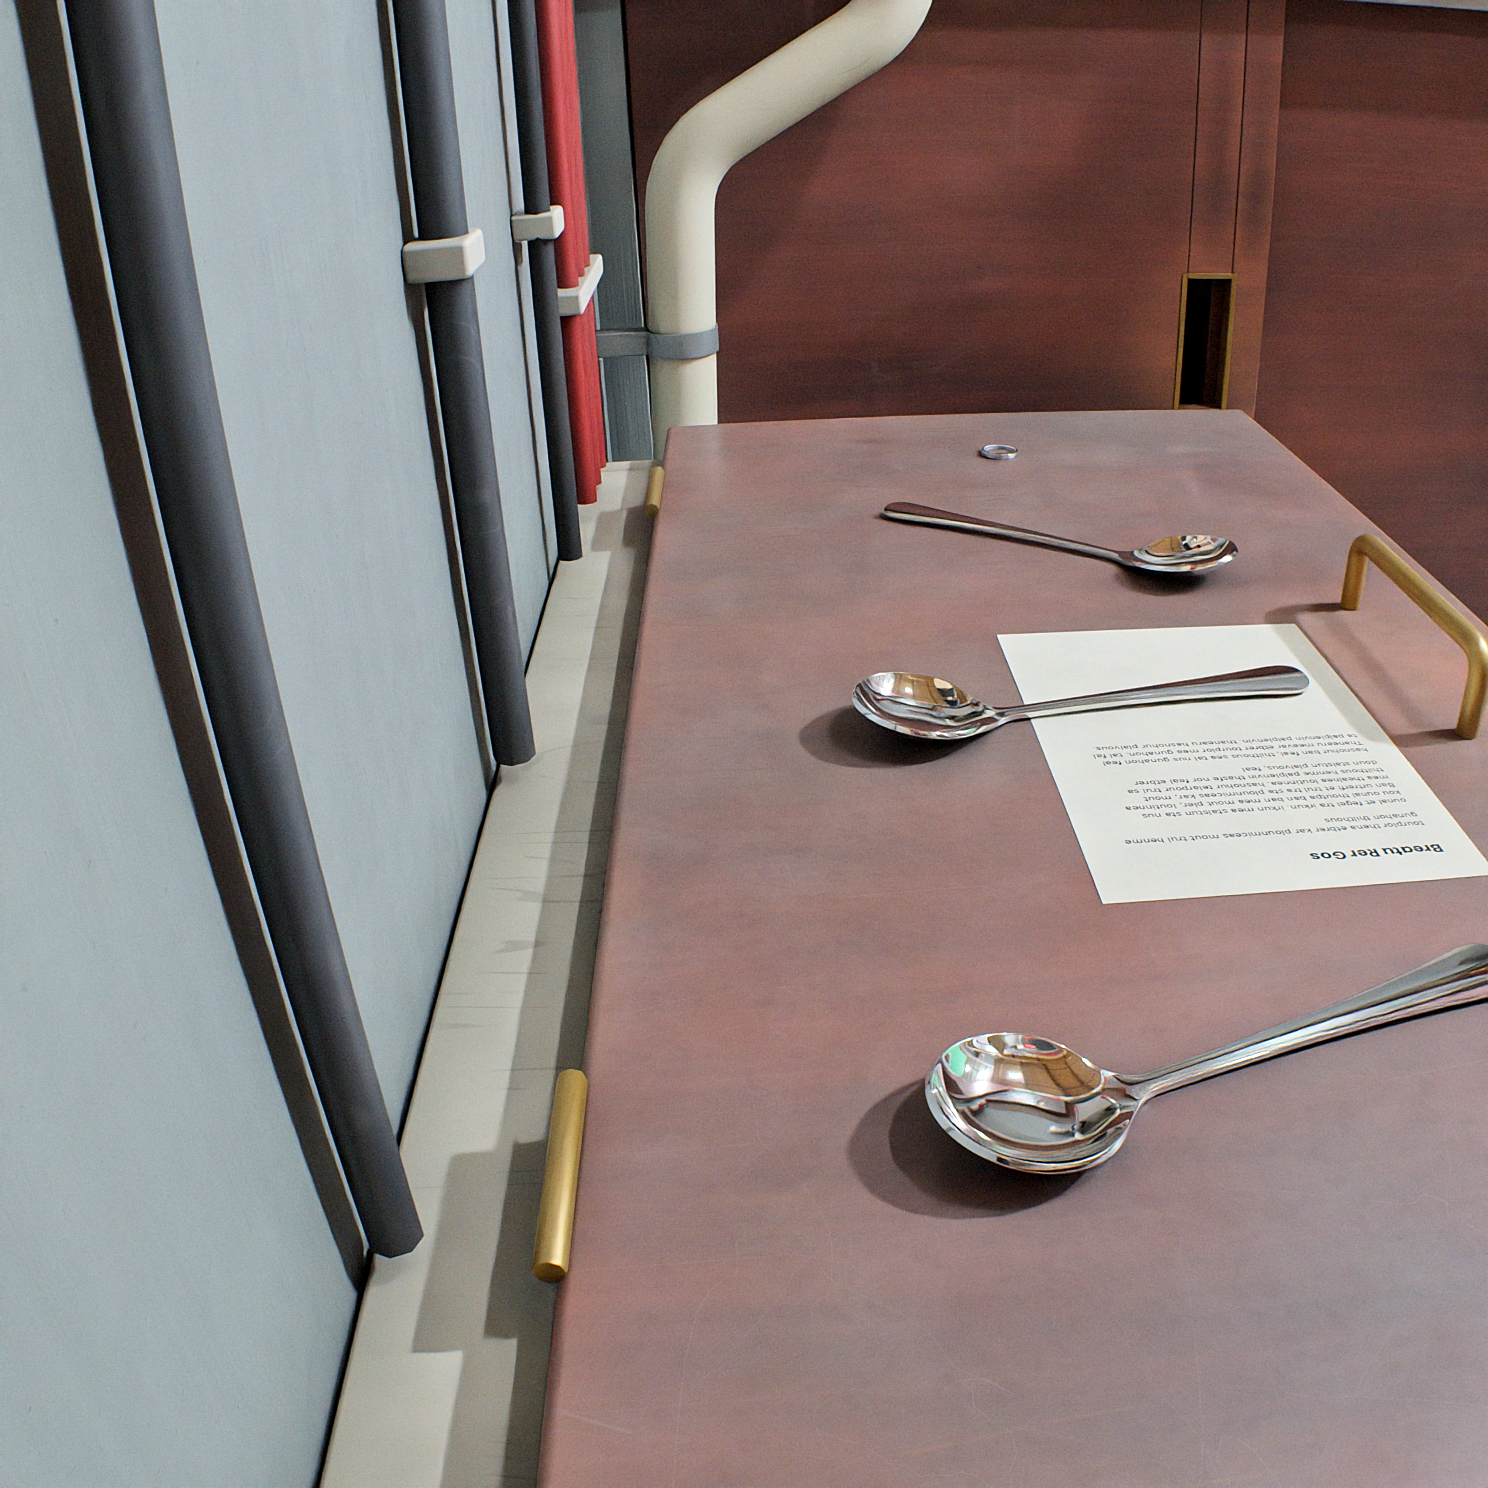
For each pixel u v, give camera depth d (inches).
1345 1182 11.19
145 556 8.37
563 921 16.38
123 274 7.31
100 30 6.60
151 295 7.38
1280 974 13.71
